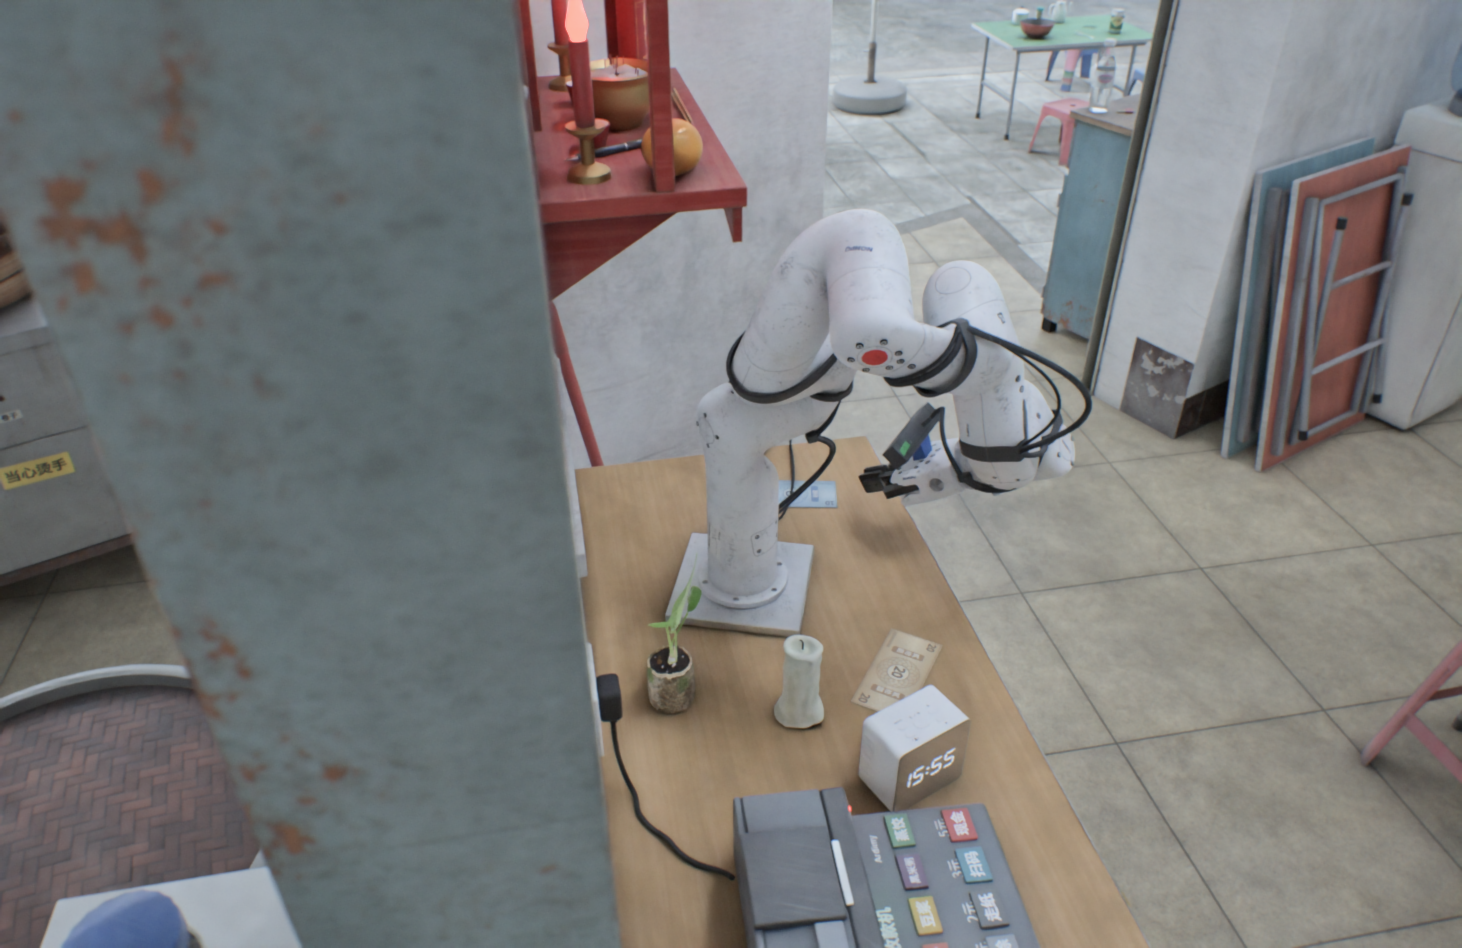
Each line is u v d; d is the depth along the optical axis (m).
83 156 0.252
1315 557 2.850
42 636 2.685
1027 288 4.227
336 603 0.338
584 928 0.458
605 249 1.252
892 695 1.329
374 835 0.402
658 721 1.302
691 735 1.283
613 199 1.166
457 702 0.371
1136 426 3.391
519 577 0.345
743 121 1.912
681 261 1.985
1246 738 2.351
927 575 1.516
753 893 0.990
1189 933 1.977
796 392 1.228
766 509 1.379
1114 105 3.541
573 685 0.377
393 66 0.253
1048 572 2.818
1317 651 2.565
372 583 0.336
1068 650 2.581
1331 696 2.447
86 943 0.604
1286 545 2.893
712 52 1.812
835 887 0.994
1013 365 1.195
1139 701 2.444
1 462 2.502
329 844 0.400
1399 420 3.320
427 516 0.326
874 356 1.053
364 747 0.375
